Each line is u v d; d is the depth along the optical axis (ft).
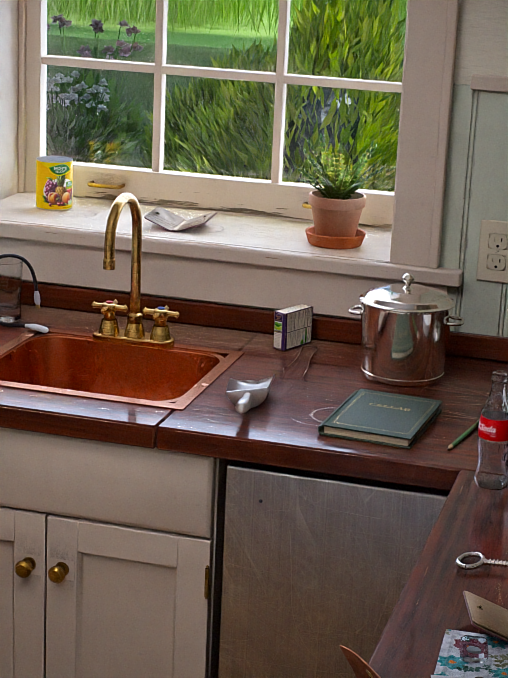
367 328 9.332
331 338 10.166
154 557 8.749
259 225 10.841
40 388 8.978
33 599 9.029
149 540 8.731
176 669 8.887
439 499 8.179
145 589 8.847
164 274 10.379
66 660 9.070
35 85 11.363
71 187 11.057
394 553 8.323
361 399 8.876
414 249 9.873
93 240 10.407
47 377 10.089
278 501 8.432
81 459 8.720
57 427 8.644
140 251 9.780
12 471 8.858
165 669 8.941
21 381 9.861
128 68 11.155
